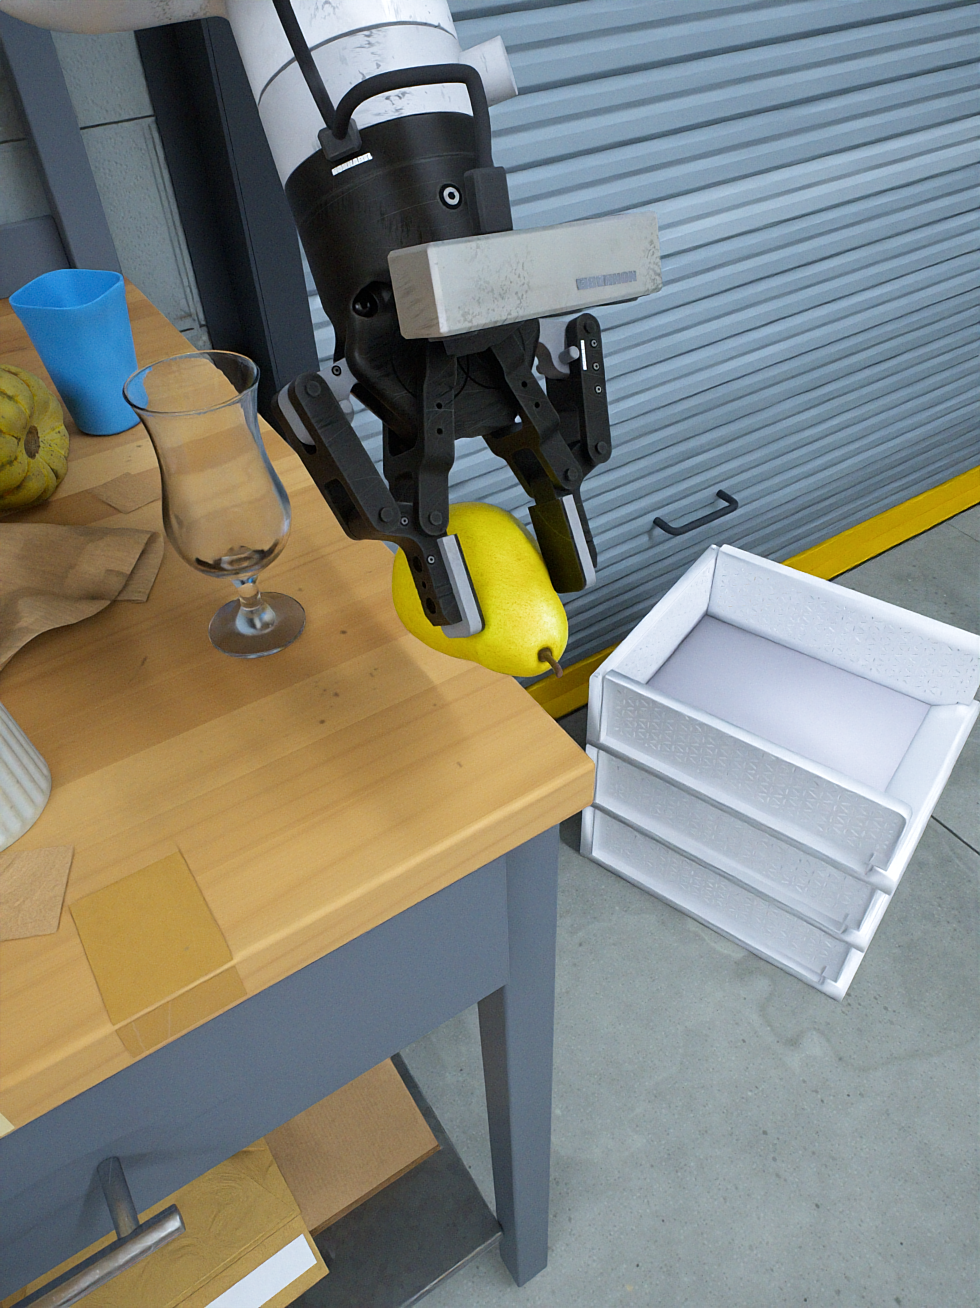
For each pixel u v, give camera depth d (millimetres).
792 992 1289
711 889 1339
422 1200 972
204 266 975
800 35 1170
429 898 431
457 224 310
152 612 529
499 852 434
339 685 481
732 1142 1151
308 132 307
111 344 634
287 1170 968
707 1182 1119
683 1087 1201
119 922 383
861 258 1466
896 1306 1023
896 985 1291
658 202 1201
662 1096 1194
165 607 532
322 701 473
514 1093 681
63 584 540
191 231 949
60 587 539
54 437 609
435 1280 919
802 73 1204
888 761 1231
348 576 547
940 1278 1040
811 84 1216
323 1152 979
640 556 1594
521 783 430
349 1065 481
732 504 1566
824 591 1300
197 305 1000
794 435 1647
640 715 1212
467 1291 1047
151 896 391
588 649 1660
